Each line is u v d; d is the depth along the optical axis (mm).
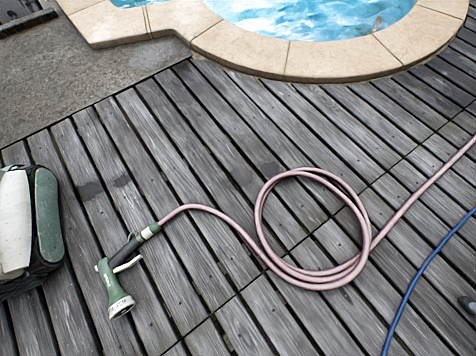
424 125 863
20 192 619
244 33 1067
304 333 626
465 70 978
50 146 860
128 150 845
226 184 779
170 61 1051
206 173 798
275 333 598
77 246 703
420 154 811
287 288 642
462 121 867
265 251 685
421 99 921
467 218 701
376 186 763
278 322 609
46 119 923
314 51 1005
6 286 601
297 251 682
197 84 977
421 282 641
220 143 849
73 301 638
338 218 721
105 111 925
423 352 574
